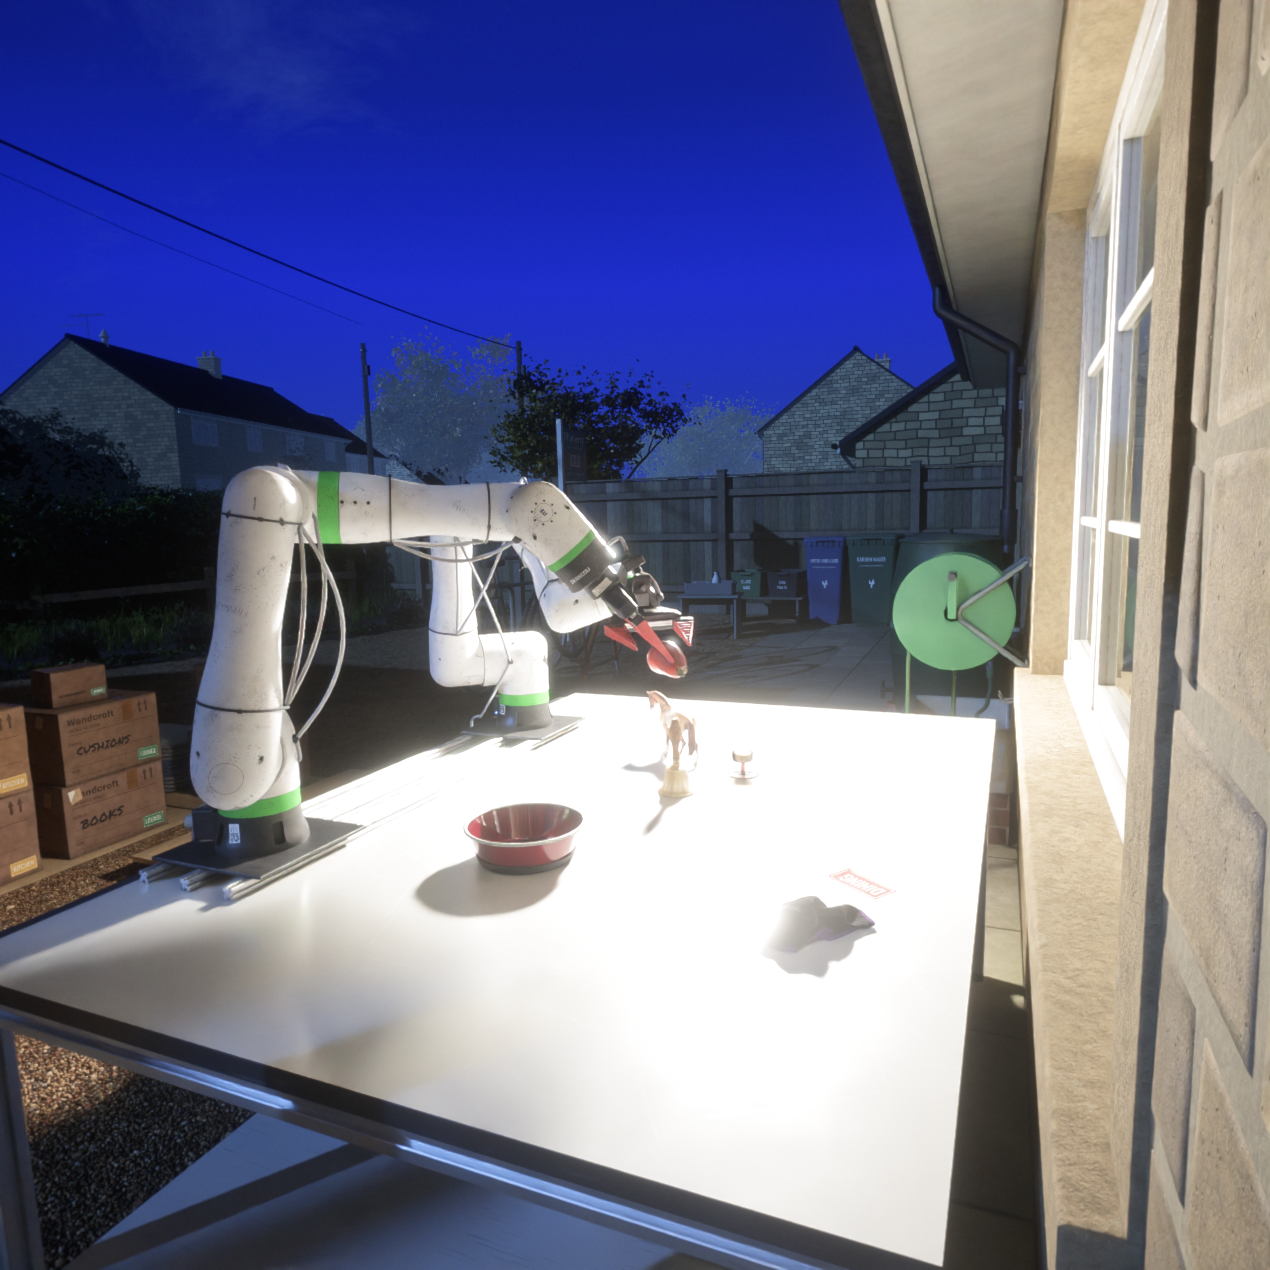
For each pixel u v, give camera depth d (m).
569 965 1.148
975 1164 1.784
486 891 1.383
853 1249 0.706
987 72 2.191
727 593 9.229
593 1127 0.843
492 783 1.947
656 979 1.108
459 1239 1.343
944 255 3.718
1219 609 0.404
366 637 10.220
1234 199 0.409
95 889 3.280
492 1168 0.871
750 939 1.205
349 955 1.190
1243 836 0.362
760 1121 0.845
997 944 2.677
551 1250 1.318
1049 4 1.900
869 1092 0.883
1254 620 0.348
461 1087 0.907
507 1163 0.851
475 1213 1.392
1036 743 1.772
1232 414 0.399
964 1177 1.750
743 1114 0.855
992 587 2.830
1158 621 0.525
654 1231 0.793
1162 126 0.565
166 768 4.375
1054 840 1.259
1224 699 0.392
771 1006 1.041
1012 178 2.906
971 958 1.139
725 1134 0.829
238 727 1.295
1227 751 0.396
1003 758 3.388
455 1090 0.903
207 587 11.889
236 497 1.270
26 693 7.247
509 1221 1.374
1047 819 1.343
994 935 2.733
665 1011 1.036
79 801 3.551
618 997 1.069
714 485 11.395
